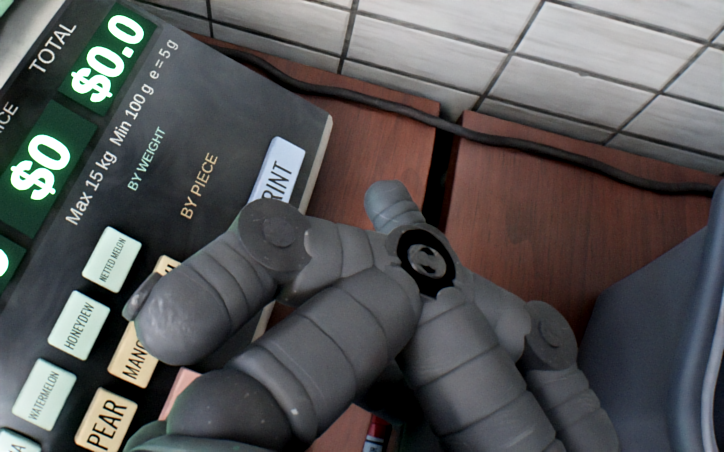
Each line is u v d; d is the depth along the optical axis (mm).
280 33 360
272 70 330
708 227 137
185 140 231
